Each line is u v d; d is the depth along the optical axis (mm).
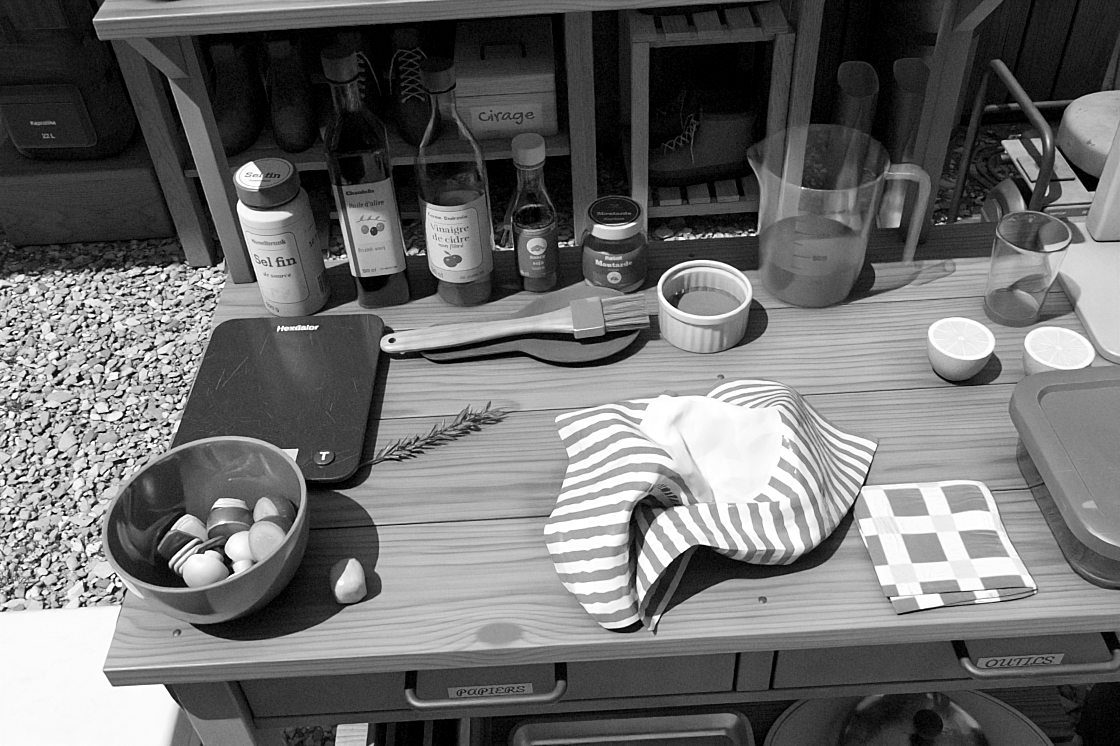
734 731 1341
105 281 2527
